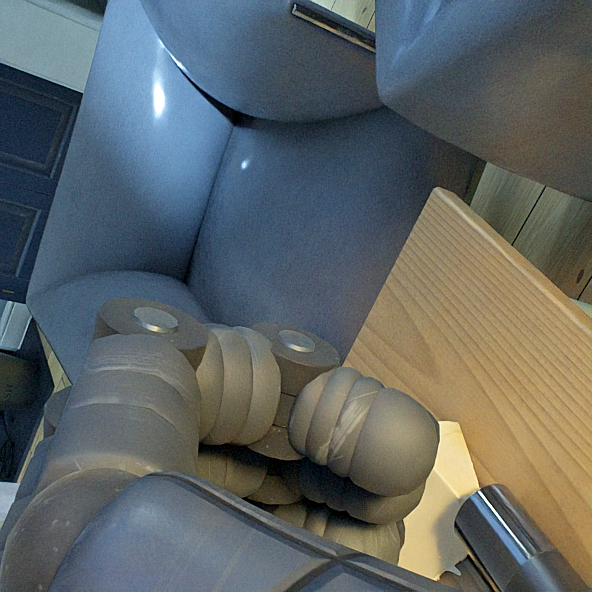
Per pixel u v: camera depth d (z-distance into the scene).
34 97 3.399
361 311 1.418
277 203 1.527
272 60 1.292
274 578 0.061
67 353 1.608
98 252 1.761
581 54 0.856
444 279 0.757
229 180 1.687
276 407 0.111
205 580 0.061
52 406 0.120
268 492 0.131
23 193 3.562
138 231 1.744
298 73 1.290
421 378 0.760
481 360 0.708
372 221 1.390
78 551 0.064
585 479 0.614
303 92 1.342
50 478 0.076
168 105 1.693
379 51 0.983
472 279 0.731
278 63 1.289
